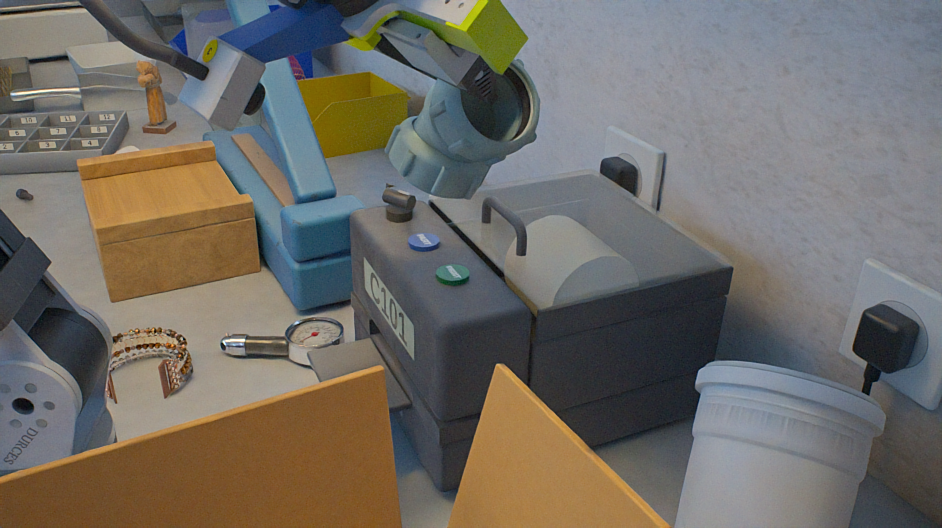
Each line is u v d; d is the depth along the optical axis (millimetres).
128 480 251
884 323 567
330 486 289
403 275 586
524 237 603
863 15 570
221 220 841
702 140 740
